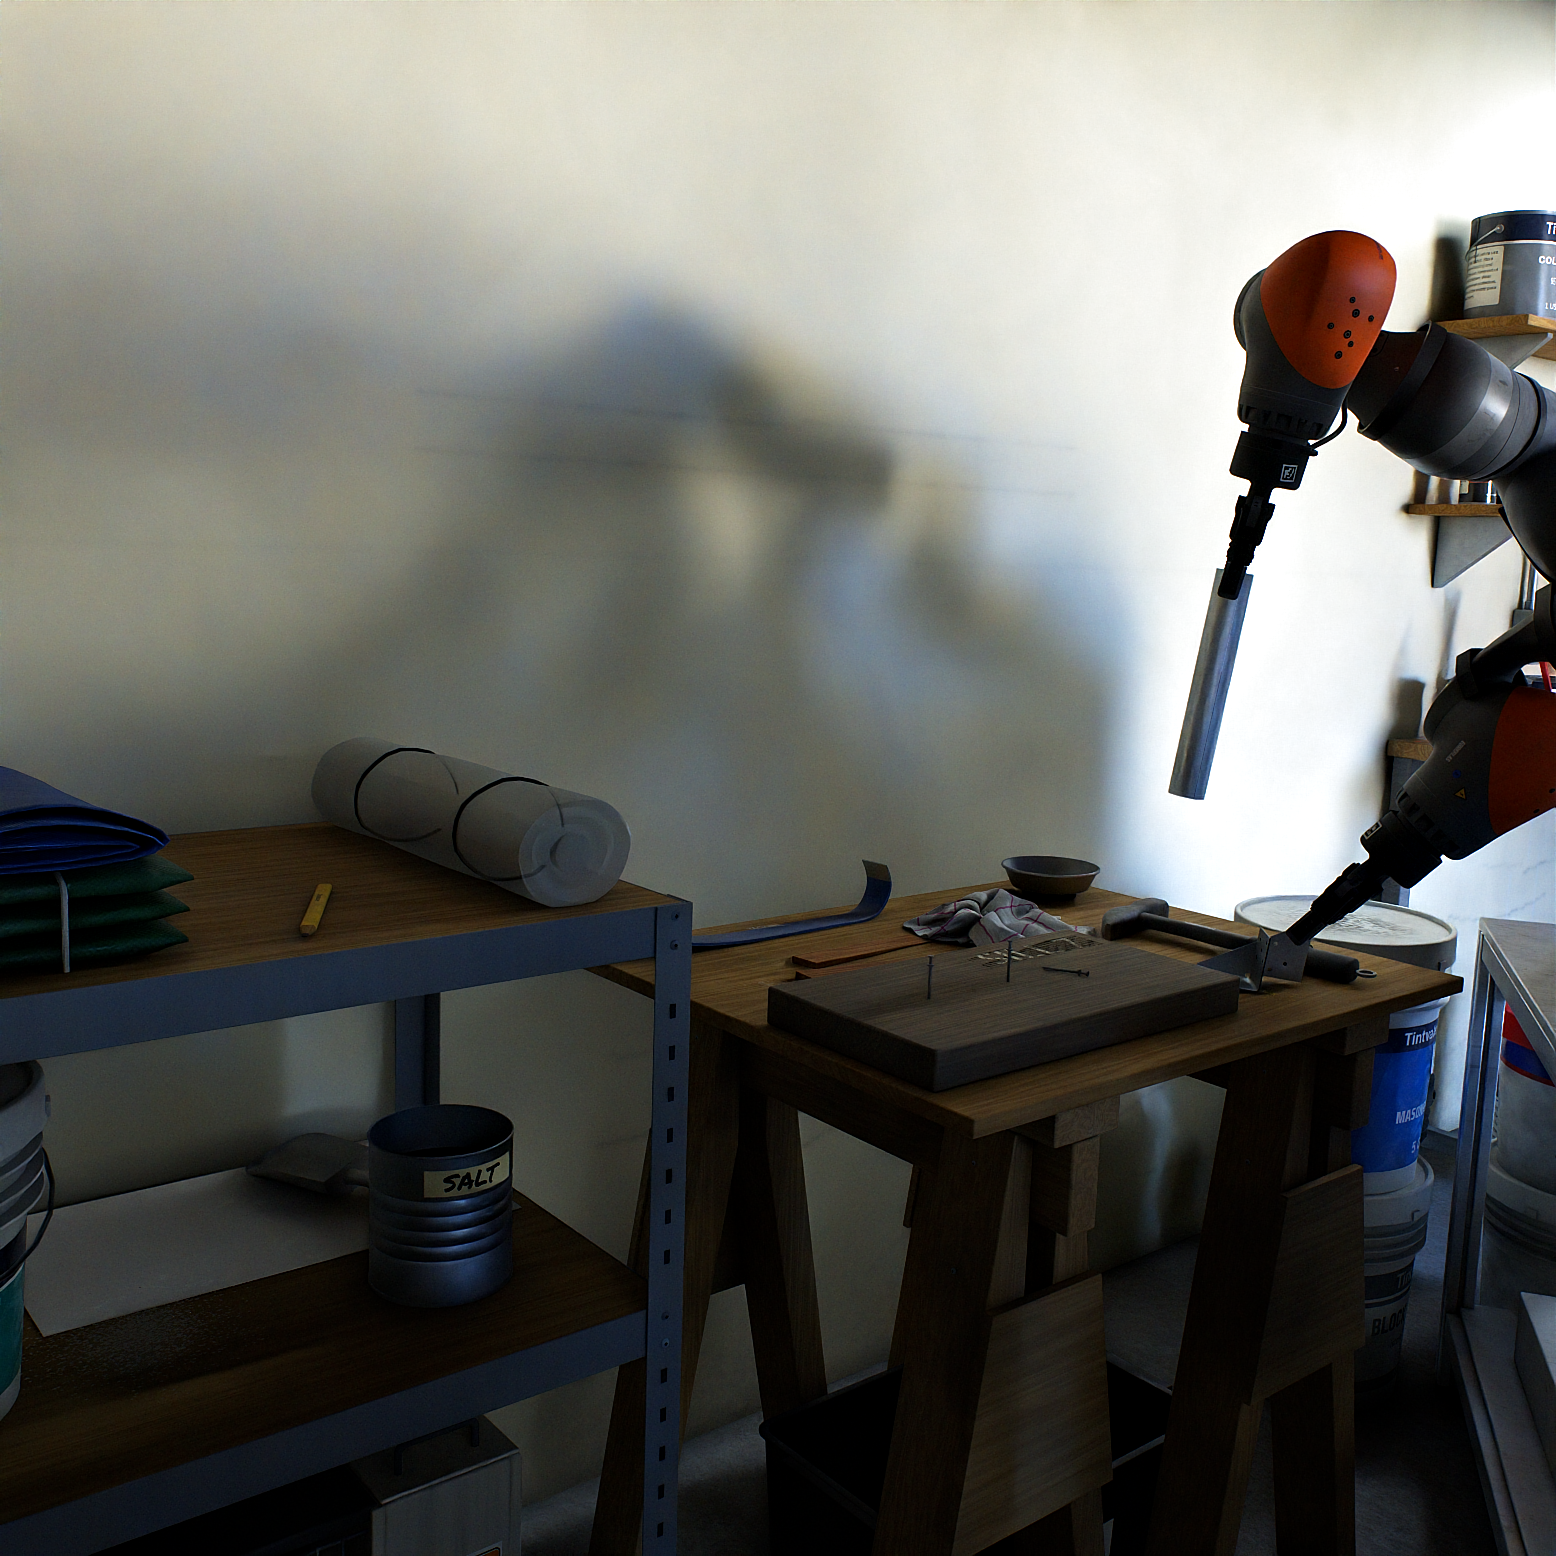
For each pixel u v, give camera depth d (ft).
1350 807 9.959
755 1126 5.985
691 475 6.452
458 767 4.827
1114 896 7.038
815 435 6.833
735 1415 7.302
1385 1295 7.479
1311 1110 5.643
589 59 5.911
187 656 5.265
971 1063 4.490
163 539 5.166
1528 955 6.777
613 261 6.090
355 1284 4.676
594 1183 6.616
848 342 6.881
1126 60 7.756
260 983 3.711
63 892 3.505
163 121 4.997
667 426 6.346
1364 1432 7.392
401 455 5.648
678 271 6.282
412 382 5.638
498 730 6.044
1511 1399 6.800
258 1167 5.471
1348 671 9.737
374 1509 4.236
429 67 5.524
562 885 4.377
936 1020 4.678
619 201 6.072
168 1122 5.434
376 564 5.643
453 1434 4.572
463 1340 4.372
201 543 5.245
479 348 5.784
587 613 6.226
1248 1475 5.702
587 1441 6.774
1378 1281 7.442
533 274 5.882
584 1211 6.602
